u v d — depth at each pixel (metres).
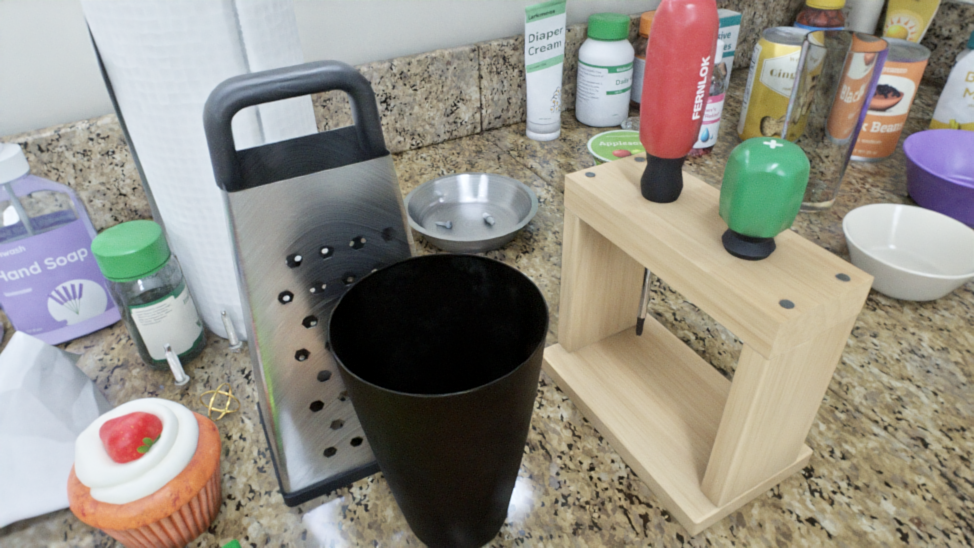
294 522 0.341
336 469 0.352
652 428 0.368
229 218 0.271
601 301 0.409
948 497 0.339
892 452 0.365
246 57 0.358
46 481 0.330
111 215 0.595
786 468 0.344
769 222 0.264
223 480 0.364
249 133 0.375
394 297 0.298
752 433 0.293
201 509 0.327
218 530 0.338
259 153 0.300
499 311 0.302
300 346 0.307
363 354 0.292
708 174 0.652
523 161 0.690
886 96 0.624
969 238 0.478
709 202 0.327
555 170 0.669
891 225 0.515
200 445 0.321
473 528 0.299
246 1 0.342
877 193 0.611
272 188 0.266
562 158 0.692
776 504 0.340
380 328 0.299
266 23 0.357
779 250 0.289
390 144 0.702
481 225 0.580
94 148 0.558
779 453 0.325
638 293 0.425
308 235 0.283
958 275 0.433
